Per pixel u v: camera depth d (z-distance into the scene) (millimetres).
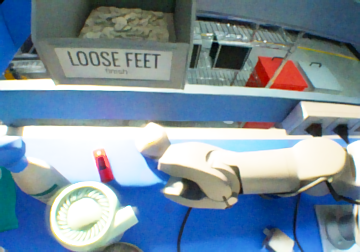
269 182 259
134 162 460
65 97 358
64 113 397
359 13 229
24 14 161
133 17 188
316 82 1314
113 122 1548
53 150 446
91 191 303
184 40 142
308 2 224
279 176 253
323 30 259
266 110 446
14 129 462
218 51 1126
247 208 433
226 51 1134
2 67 142
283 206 445
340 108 432
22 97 344
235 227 405
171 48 123
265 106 433
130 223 286
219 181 271
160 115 431
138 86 150
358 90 2400
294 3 226
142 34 177
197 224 399
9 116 386
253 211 430
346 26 251
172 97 384
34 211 363
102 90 355
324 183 234
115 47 118
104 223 276
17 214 351
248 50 1137
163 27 195
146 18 198
